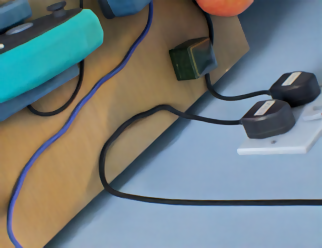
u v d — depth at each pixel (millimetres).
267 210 734
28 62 628
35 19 734
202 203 707
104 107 847
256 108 861
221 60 1007
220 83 1075
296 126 847
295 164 792
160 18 923
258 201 670
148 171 912
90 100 832
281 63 1054
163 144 965
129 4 814
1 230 738
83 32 672
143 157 953
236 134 909
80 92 822
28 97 690
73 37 663
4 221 741
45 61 638
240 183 801
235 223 736
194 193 820
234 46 1030
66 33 659
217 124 906
